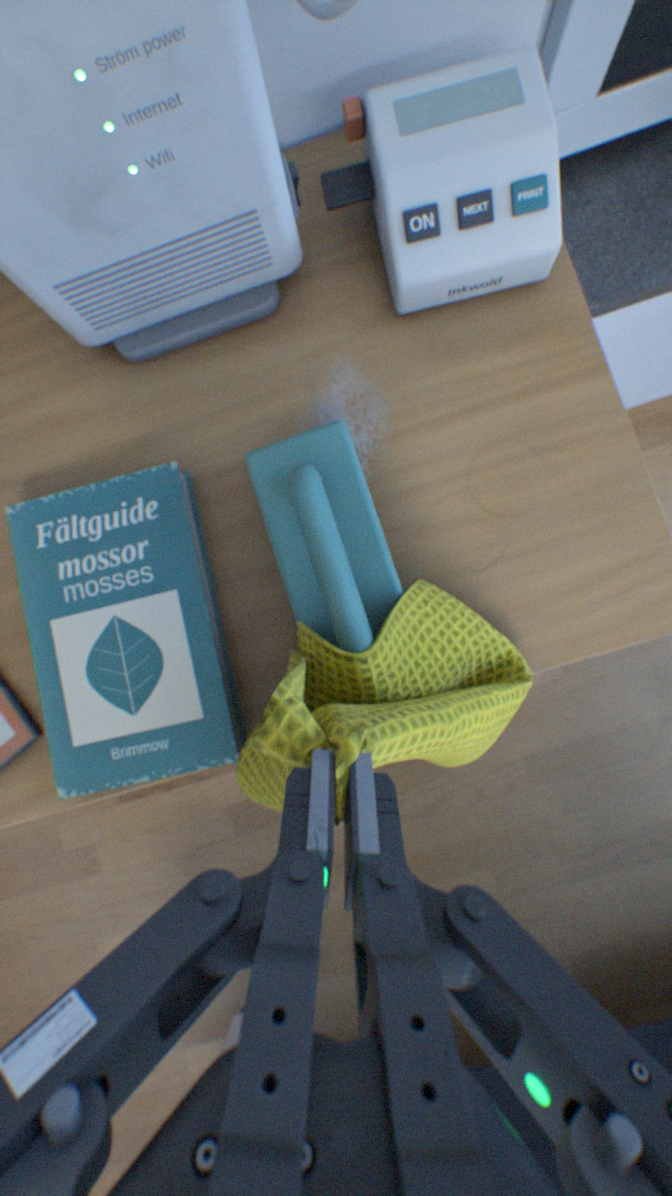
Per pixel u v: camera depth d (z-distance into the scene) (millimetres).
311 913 107
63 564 333
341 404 344
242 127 236
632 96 471
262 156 252
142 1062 96
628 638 318
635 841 1014
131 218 264
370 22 308
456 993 113
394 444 340
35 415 367
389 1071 80
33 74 193
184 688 320
